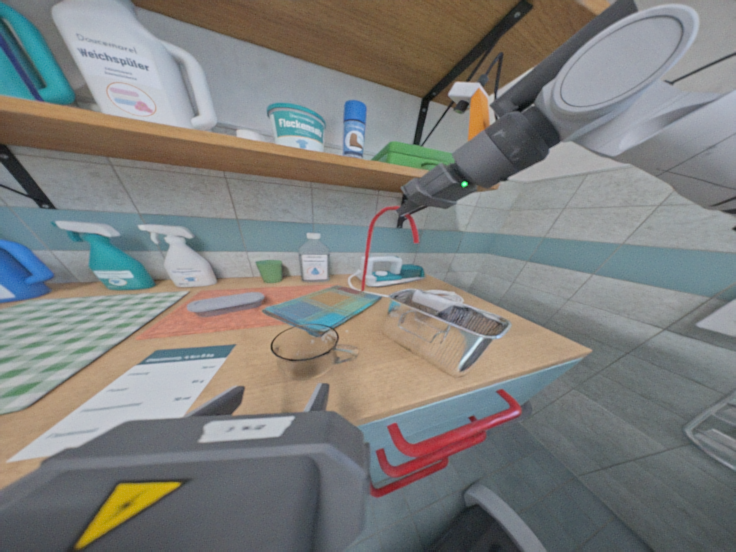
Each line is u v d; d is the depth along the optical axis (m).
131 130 0.251
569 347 0.358
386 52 0.369
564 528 0.542
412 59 0.381
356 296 0.503
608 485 0.590
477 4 0.281
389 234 0.705
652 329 0.492
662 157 0.170
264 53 0.383
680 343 0.456
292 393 0.229
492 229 0.842
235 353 0.288
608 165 0.545
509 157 0.210
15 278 0.384
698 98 0.162
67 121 0.234
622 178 0.520
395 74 0.423
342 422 0.089
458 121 0.557
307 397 0.225
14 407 0.190
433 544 0.458
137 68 0.273
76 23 0.243
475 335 0.218
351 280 0.673
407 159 0.412
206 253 0.562
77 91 0.346
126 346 0.288
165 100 0.299
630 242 0.515
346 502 0.066
